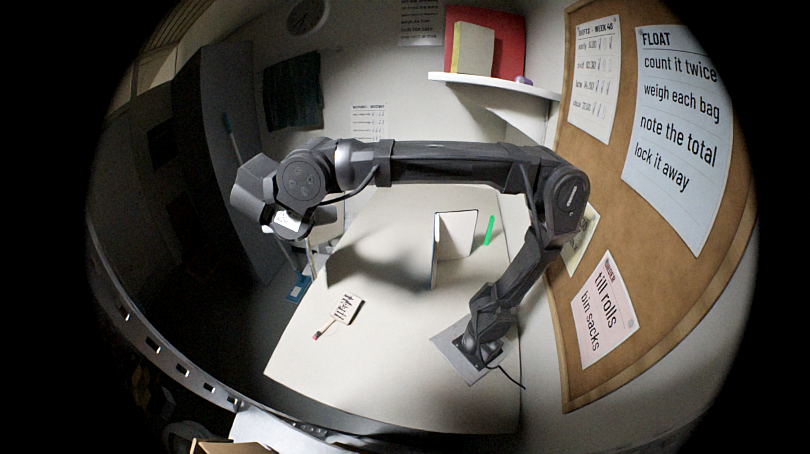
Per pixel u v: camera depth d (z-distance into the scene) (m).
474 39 0.481
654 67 0.075
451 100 0.945
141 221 0.866
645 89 0.107
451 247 0.697
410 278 0.663
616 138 0.194
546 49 0.384
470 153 0.199
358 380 0.410
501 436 0.390
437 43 0.770
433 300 0.601
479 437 0.544
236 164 1.025
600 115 0.219
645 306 0.131
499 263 0.718
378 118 1.052
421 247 0.775
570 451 0.143
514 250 0.724
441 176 0.208
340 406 0.354
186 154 0.807
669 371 0.069
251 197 0.206
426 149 0.198
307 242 0.443
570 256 0.323
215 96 0.672
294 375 0.392
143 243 0.909
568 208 0.211
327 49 0.767
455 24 0.457
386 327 0.529
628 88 0.140
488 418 0.339
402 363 0.453
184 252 1.557
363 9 0.669
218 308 1.207
